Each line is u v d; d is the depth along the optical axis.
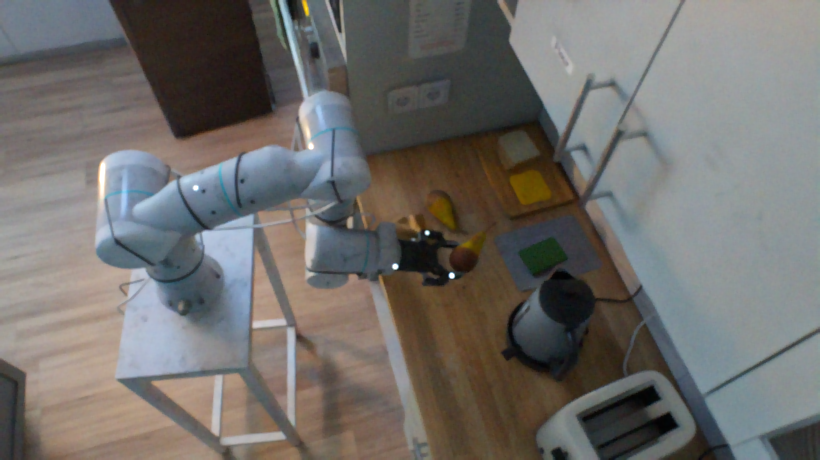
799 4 0.459
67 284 2.380
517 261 1.474
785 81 0.487
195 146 2.779
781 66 0.488
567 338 1.157
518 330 1.304
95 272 2.413
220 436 1.975
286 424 1.776
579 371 1.329
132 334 1.311
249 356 1.305
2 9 2.716
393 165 1.626
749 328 0.595
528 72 0.974
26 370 2.189
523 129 1.686
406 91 1.454
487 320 1.389
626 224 0.781
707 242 0.629
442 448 1.232
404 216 1.528
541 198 1.554
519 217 1.546
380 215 1.537
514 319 1.344
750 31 0.511
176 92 2.542
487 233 1.517
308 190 0.981
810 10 0.450
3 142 2.757
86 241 2.489
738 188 0.567
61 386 2.161
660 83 0.647
